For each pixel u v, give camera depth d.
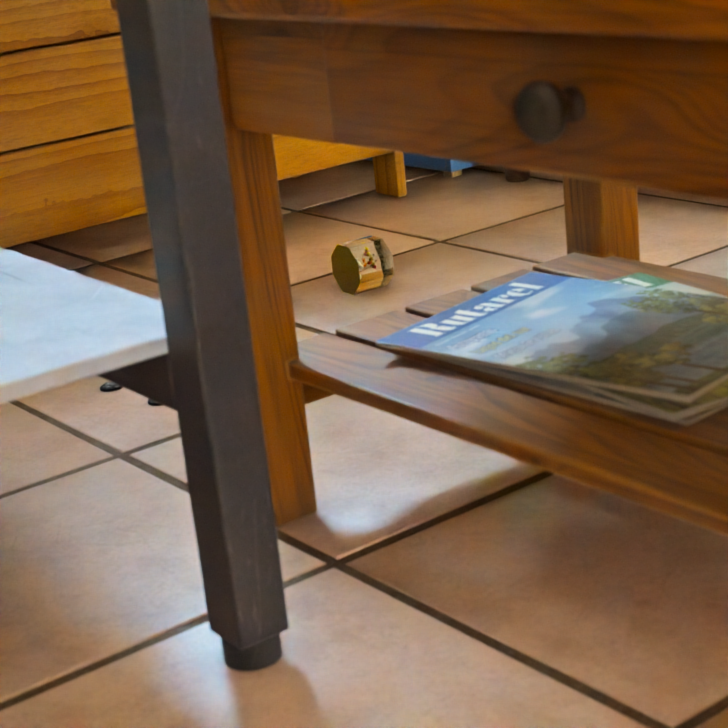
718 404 1.010
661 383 1.032
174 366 0.969
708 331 1.127
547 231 2.046
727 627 1.014
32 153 1.944
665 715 0.922
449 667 1.000
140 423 1.495
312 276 1.947
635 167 0.811
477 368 1.142
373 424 1.431
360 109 0.990
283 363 1.200
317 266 1.991
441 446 1.363
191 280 0.925
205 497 0.985
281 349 1.196
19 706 1.006
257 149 1.145
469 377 1.128
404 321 1.274
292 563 1.168
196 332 0.935
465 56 0.895
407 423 1.425
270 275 1.175
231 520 0.980
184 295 0.932
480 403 1.074
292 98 1.057
